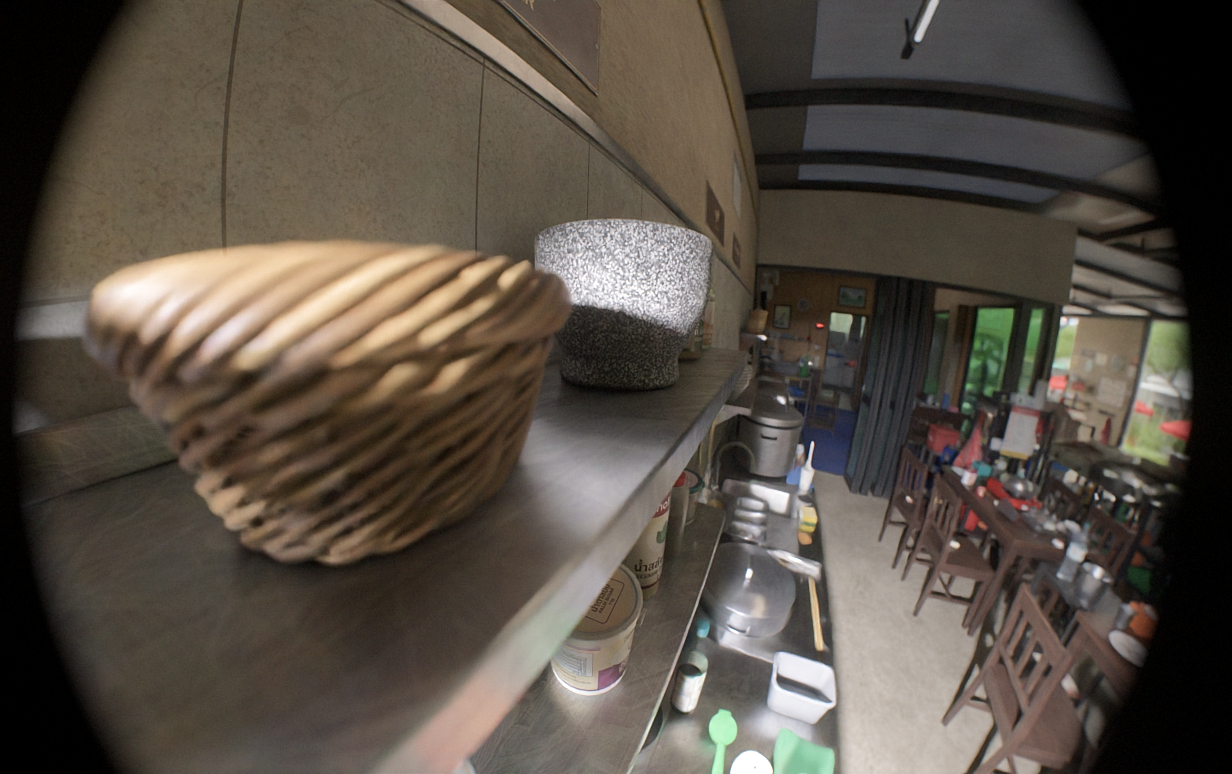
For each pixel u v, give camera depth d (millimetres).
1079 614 620
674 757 569
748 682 730
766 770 482
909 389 2767
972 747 797
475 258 69
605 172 460
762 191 3511
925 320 2572
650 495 141
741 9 1223
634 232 220
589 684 314
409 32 177
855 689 1278
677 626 418
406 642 57
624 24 450
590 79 393
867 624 1651
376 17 153
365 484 66
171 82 72
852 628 1649
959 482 1834
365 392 58
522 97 293
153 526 62
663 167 685
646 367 274
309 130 143
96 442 67
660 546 448
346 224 180
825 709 565
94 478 66
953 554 1528
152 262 87
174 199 90
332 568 72
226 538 70
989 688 773
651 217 638
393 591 70
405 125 199
